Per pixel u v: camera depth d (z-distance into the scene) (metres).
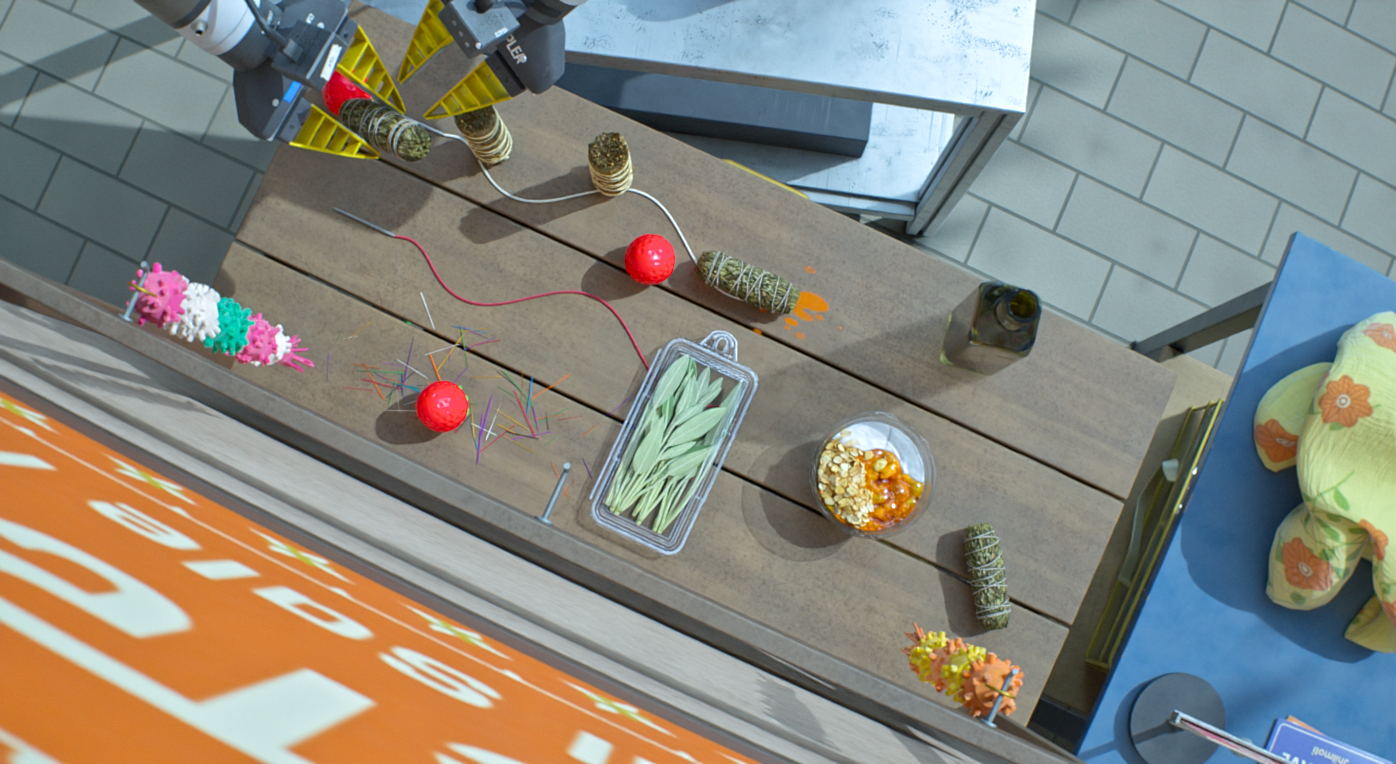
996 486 1.625
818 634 1.614
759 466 1.628
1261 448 1.668
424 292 1.645
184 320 1.131
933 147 2.315
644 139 1.657
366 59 1.386
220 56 1.283
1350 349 1.575
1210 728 1.408
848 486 1.571
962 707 1.607
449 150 1.657
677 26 1.716
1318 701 1.654
